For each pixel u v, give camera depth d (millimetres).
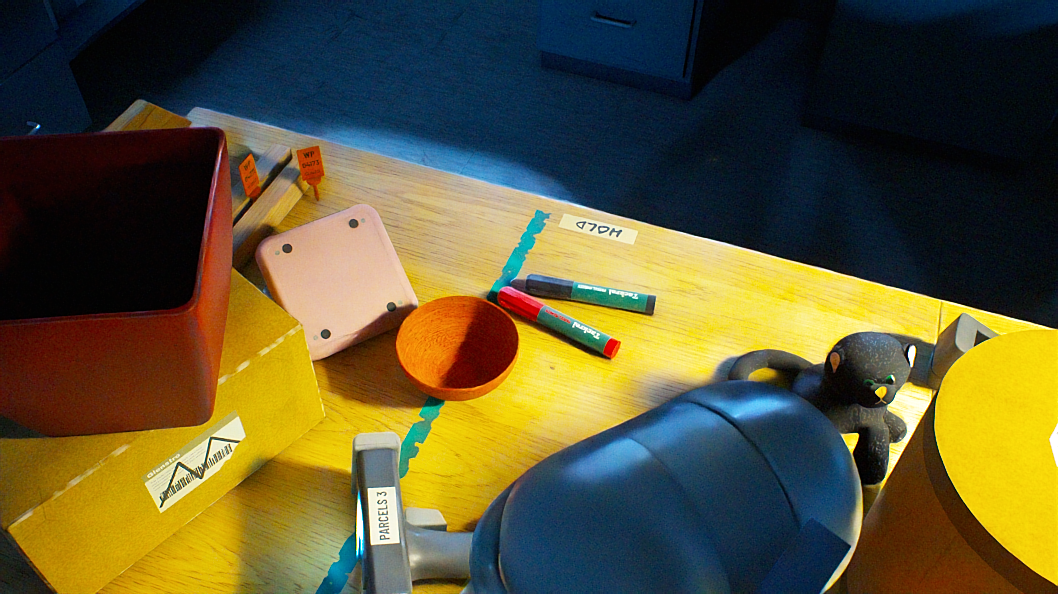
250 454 837
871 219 2388
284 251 934
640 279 1035
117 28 2896
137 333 594
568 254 1059
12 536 672
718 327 991
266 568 797
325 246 949
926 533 628
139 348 608
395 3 3031
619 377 943
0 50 2092
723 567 235
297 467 864
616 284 1029
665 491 238
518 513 250
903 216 2399
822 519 251
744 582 238
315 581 790
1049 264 2294
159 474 756
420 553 755
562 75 2782
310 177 1081
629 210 2390
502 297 989
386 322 955
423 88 2723
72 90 2328
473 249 1061
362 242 962
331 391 923
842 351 786
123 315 581
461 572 761
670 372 949
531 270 1041
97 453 707
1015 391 639
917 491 637
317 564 800
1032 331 676
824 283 1038
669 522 233
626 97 2716
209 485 815
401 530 744
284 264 933
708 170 2504
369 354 956
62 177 720
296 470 862
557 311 976
